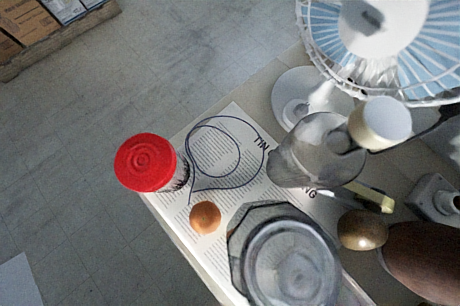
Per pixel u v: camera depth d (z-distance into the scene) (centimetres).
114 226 119.3
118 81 148.1
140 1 171.7
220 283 34.1
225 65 153.2
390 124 13.9
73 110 140.9
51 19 139.0
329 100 40.5
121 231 118.5
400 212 38.0
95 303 107.5
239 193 38.6
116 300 108.1
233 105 44.0
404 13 15.3
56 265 112.5
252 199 38.4
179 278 111.9
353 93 29.0
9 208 121.0
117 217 120.8
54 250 114.7
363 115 14.2
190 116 140.6
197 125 42.6
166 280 111.5
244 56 155.9
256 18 167.5
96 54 155.0
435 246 25.6
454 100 19.4
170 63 153.1
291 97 41.8
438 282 24.3
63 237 116.9
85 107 141.6
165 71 151.0
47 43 146.6
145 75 149.8
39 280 110.0
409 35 16.0
